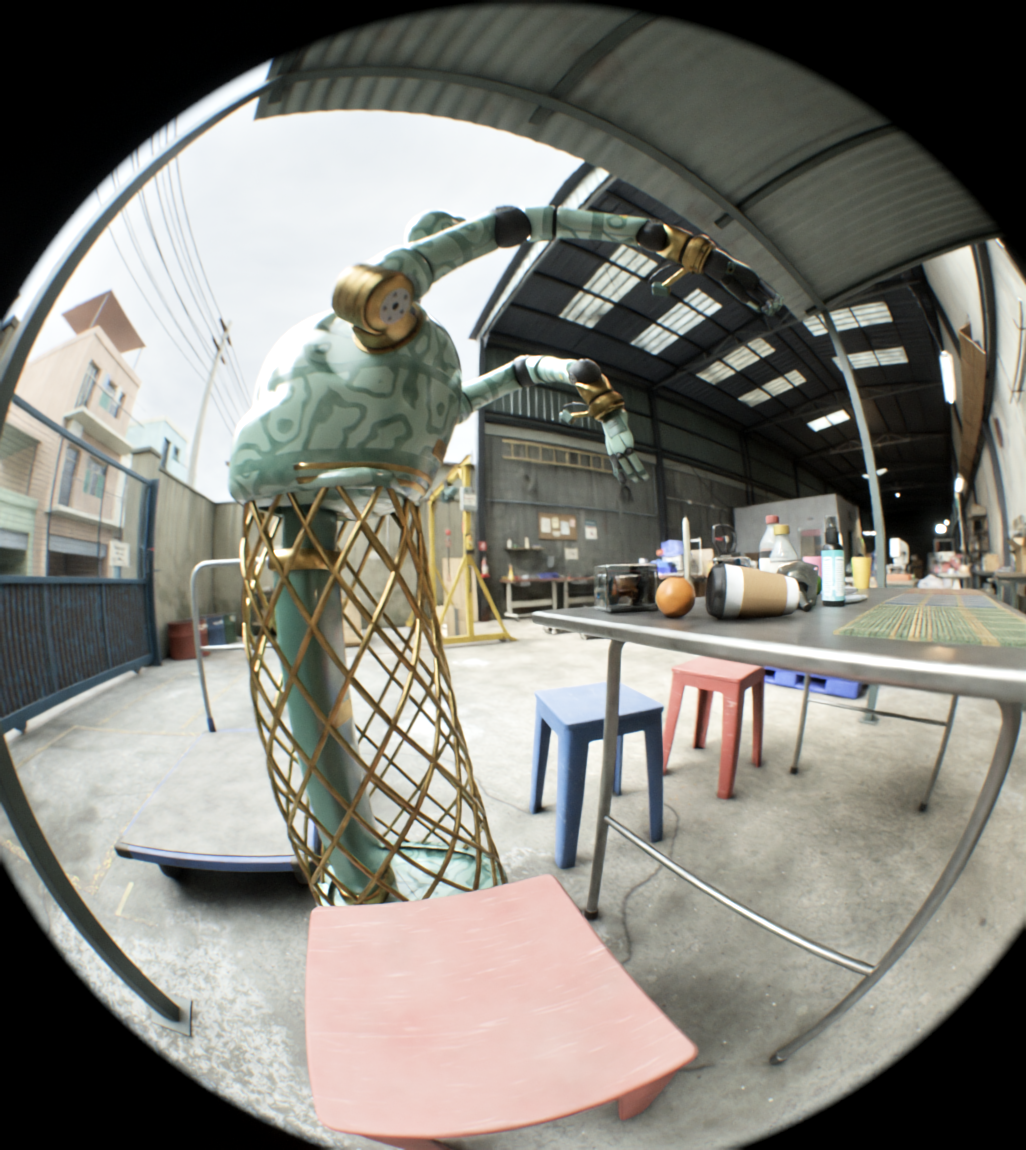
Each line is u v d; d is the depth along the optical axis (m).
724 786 1.031
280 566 0.388
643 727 0.866
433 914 0.267
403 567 6.235
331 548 0.508
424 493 0.519
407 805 0.395
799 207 0.632
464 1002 0.160
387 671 0.627
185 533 3.547
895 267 0.651
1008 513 1.868
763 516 9.612
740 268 0.311
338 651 0.515
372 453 0.406
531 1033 0.129
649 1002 0.150
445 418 0.468
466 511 4.229
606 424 0.568
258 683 0.389
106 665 1.603
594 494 8.108
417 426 0.429
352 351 0.368
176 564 3.304
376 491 0.412
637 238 0.339
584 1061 0.097
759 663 0.249
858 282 0.918
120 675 1.797
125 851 0.302
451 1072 0.083
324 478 0.388
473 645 4.316
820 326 5.136
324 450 0.381
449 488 4.956
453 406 0.479
